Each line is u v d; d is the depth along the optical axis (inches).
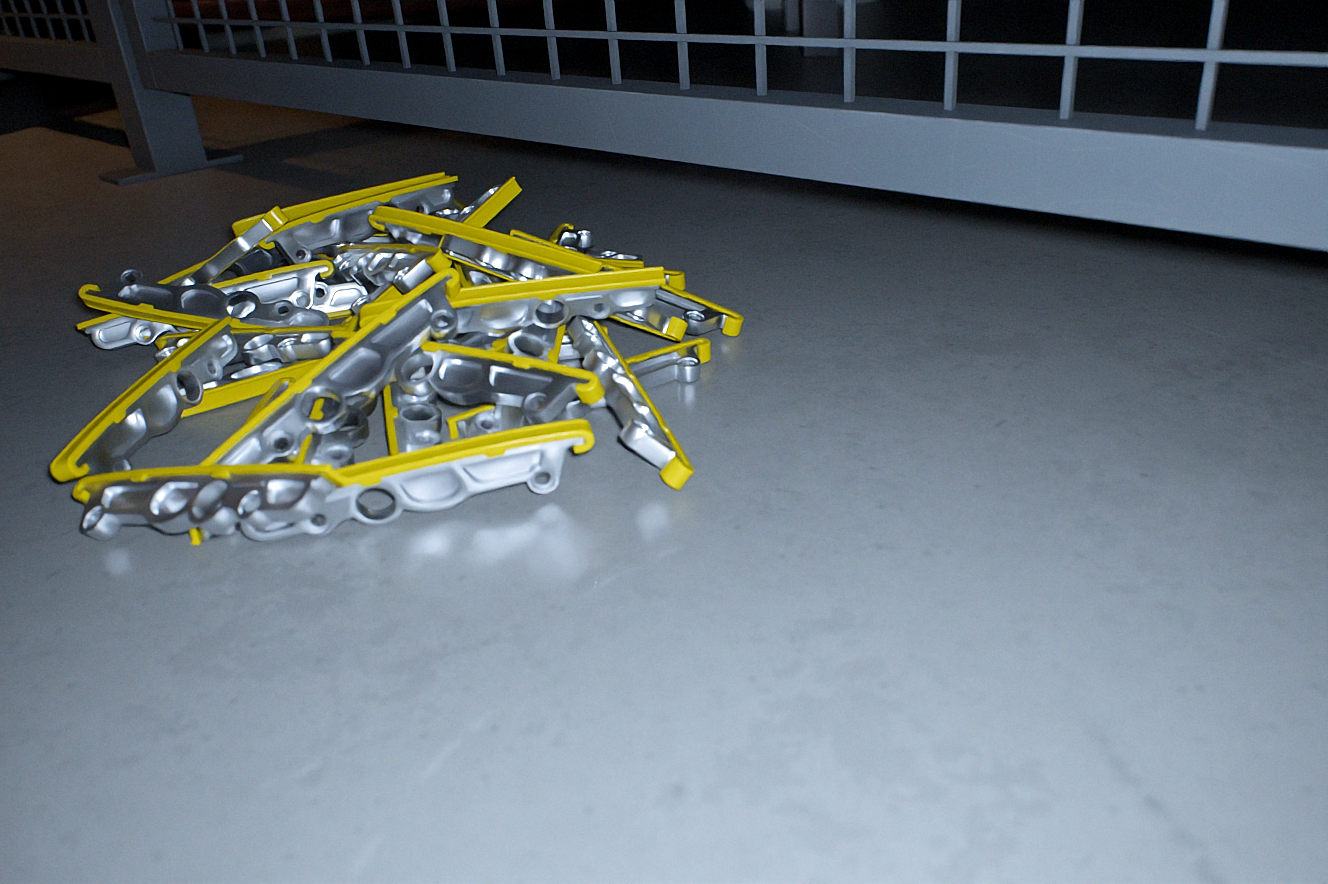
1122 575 12.74
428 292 17.06
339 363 16.22
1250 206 13.80
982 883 8.92
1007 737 10.44
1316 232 13.38
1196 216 14.31
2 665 12.57
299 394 15.87
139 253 29.19
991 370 18.39
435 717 11.25
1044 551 13.30
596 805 9.99
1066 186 15.41
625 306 18.20
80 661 12.55
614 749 10.64
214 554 14.54
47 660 12.61
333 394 16.09
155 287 21.33
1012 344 19.37
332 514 14.64
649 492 15.31
